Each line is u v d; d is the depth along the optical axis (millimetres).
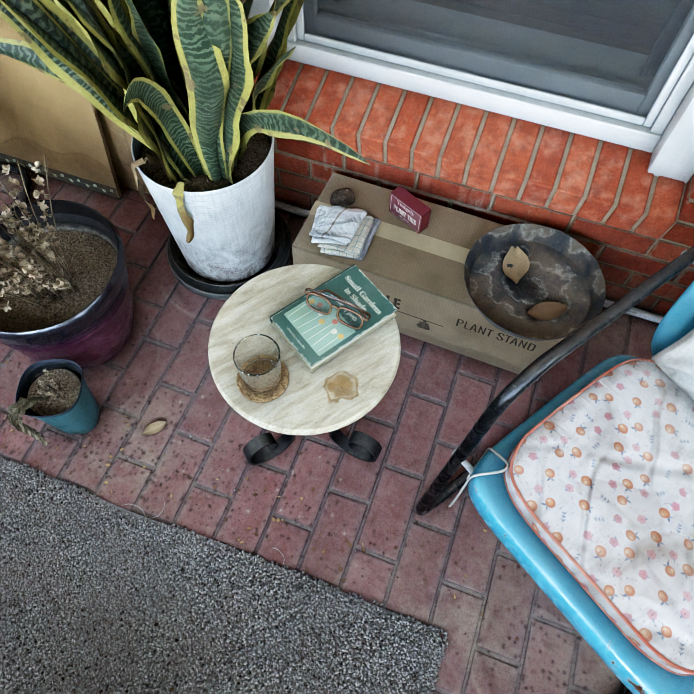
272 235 1621
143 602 1319
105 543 1382
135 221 1849
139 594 1326
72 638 1283
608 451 1036
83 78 1146
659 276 1037
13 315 1410
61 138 1775
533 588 1351
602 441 1046
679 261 1067
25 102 1716
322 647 1282
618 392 1099
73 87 1197
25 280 1257
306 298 1110
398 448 1507
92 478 1459
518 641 1299
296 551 1383
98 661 1266
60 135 1767
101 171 1824
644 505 987
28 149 1865
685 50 1220
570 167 1420
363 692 1242
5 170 1151
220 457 1489
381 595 1340
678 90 1279
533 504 978
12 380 1583
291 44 1520
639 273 1594
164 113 1178
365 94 1516
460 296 1445
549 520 964
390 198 1528
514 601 1337
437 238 1530
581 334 937
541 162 1429
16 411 1307
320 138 1085
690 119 1260
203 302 1710
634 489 1002
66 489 1437
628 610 901
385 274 1473
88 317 1333
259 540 1396
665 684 894
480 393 1584
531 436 1043
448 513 1430
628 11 1201
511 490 1015
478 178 1476
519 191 1475
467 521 1421
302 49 1520
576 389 1152
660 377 1123
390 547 1390
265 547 1386
